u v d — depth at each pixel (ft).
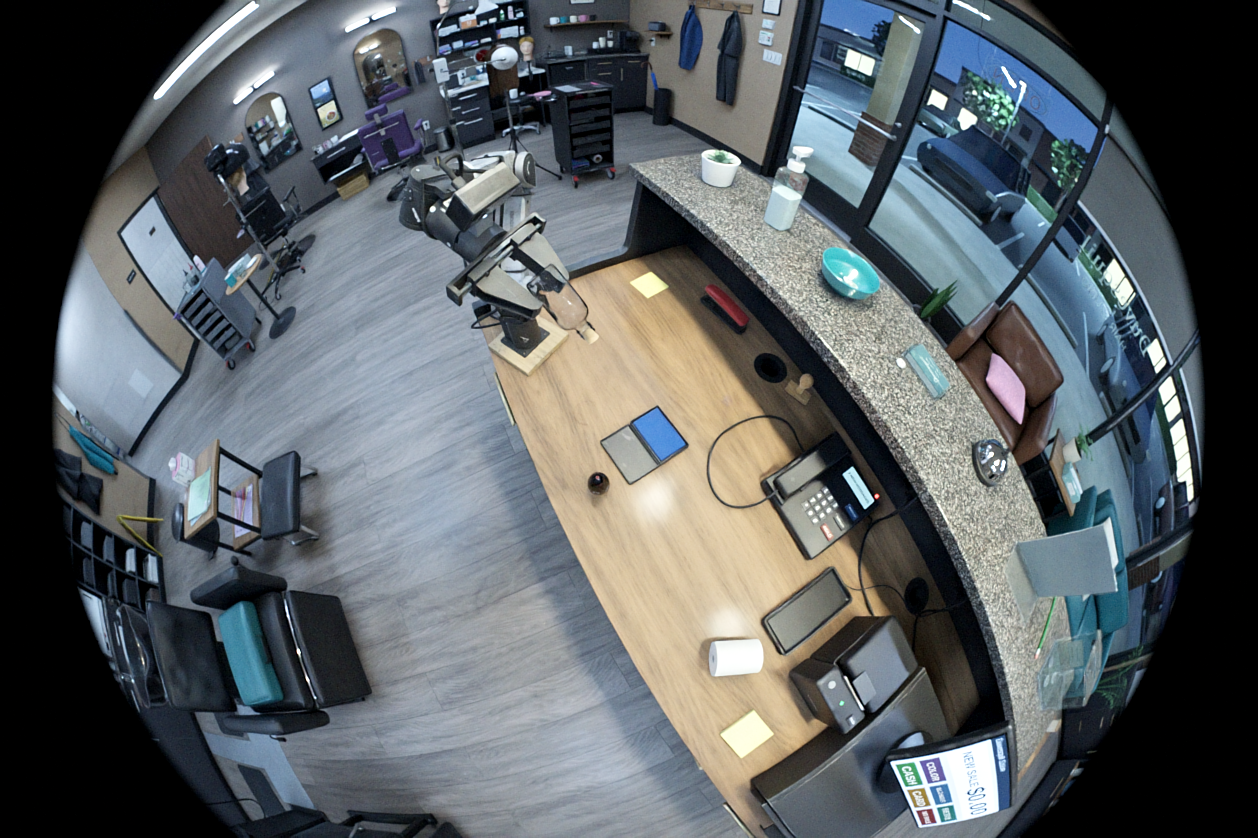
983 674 1.306
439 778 2.666
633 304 2.982
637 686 3.598
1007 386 3.678
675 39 7.996
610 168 8.306
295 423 5.099
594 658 3.763
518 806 2.599
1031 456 3.238
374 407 5.292
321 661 2.541
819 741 1.372
